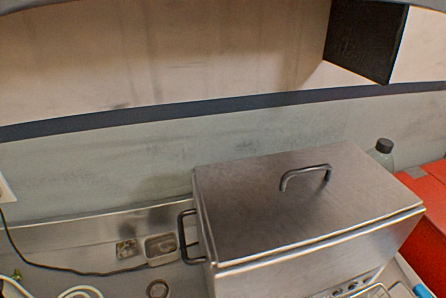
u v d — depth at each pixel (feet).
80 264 1.641
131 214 1.724
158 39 1.241
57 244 1.697
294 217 1.008
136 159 1.598
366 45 1.162
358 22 1.182
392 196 1.096
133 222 1.773
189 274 1.618
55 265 1.613
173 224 1.900
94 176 1.580
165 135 1.559
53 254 1.691
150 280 1.572
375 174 1.241
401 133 2.237
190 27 1.251
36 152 1.373
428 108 2.160
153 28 1.205
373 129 2.081
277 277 0.949
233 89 1.513
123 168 1.608
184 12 1.203
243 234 0.938
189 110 1.509
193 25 1.250
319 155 1.396
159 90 1.391
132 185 1.705
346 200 1.086
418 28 1.626
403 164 2.555
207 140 1.668
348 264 1.108
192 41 1.293
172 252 1.644
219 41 1.331
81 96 1.284
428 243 1.736
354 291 1.433
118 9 1.111
